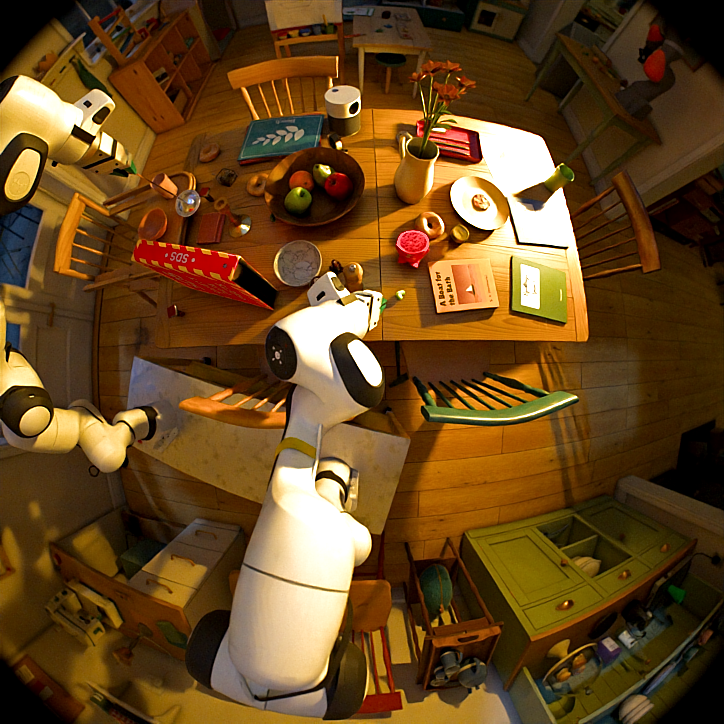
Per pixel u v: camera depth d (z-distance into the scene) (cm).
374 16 97.1
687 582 47.9
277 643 12.7
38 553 57.5
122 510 134.0
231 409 58.3
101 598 63.1
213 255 42.9
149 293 144.0
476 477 142.7
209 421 83.5
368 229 69.0
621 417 143.2
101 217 127.8
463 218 66.9
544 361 143.7
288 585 15.9
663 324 144.3
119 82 78.3
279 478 29.2
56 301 106.1
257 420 54.5
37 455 76.9
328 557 18.6
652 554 67.8
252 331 68.6
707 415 143.2
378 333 68.6
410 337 68.6
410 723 48.5
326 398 33.8
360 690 14.6
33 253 80.7
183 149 145.8
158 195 66.4
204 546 115.0
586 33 67.1
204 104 146.6
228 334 68.6
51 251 95.4
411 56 147.5
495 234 69.1
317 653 13.4
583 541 104.6
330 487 64.3
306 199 61.3
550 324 68.8
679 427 143.0
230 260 42.9
